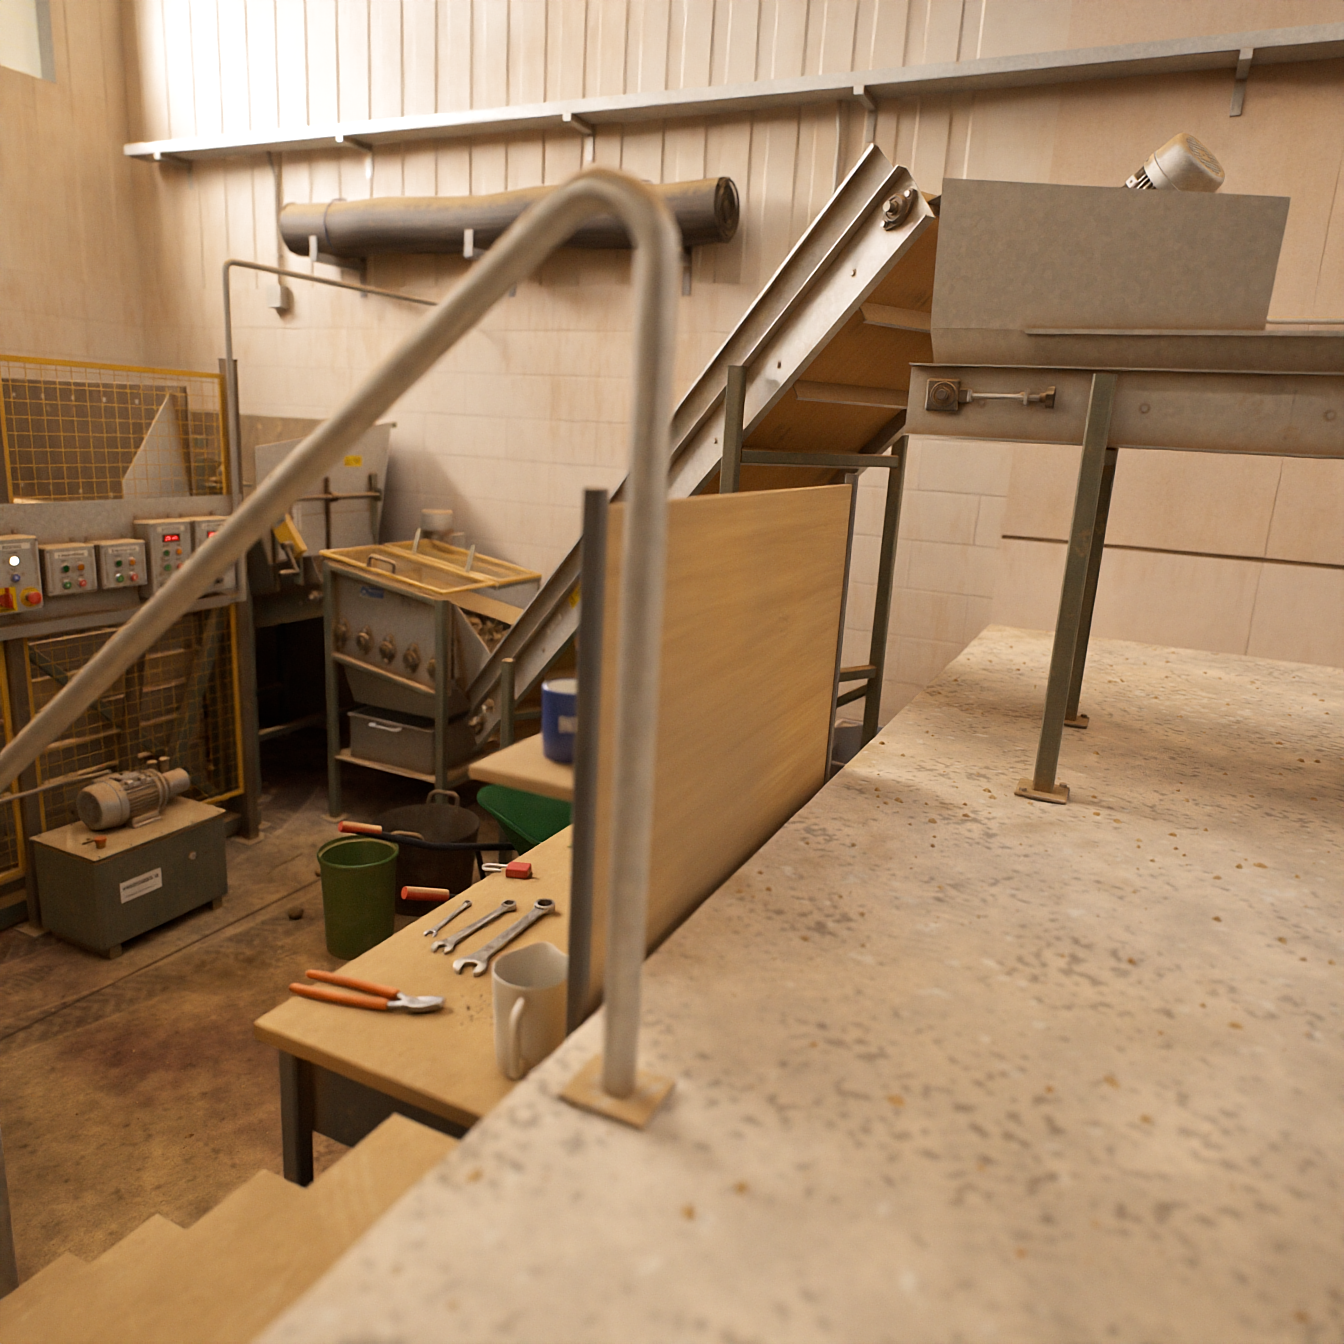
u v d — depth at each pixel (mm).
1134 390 1888
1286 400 1787
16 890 3502
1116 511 3716
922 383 2054
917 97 3752
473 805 4728
